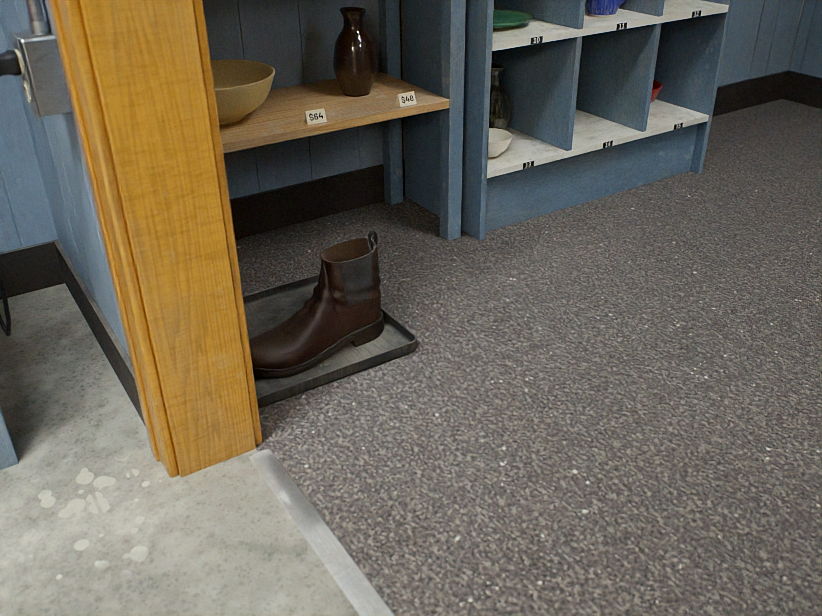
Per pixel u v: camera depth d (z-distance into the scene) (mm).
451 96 1724
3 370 1448
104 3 868
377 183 2073
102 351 1499
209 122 989
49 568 1052
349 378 1418
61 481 1195
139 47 906
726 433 1279
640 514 1128
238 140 1502
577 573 1038
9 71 1039
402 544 1084
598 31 1822
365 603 997
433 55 1840
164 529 1110
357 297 1445
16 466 1225
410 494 1166
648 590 1014
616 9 1903
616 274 1746
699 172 2257
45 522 1124
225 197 1050
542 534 1097
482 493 1166
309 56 1830
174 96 952
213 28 1685
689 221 1982
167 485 1186
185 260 1051
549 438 1272
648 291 1679
